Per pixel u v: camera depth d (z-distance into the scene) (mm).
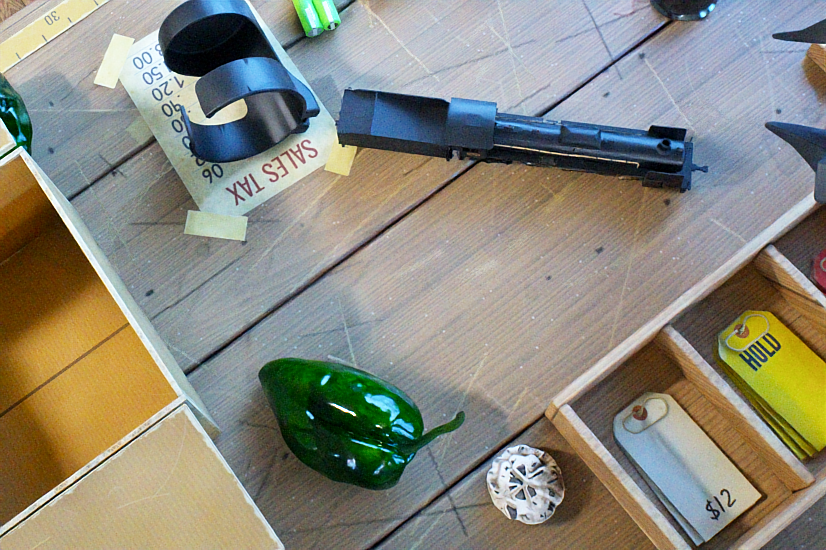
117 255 869
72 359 838
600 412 758
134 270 862
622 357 729
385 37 905
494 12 898
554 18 887
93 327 845
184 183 883
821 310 731
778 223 745
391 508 762
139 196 886
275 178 872
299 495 775
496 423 772
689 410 749
